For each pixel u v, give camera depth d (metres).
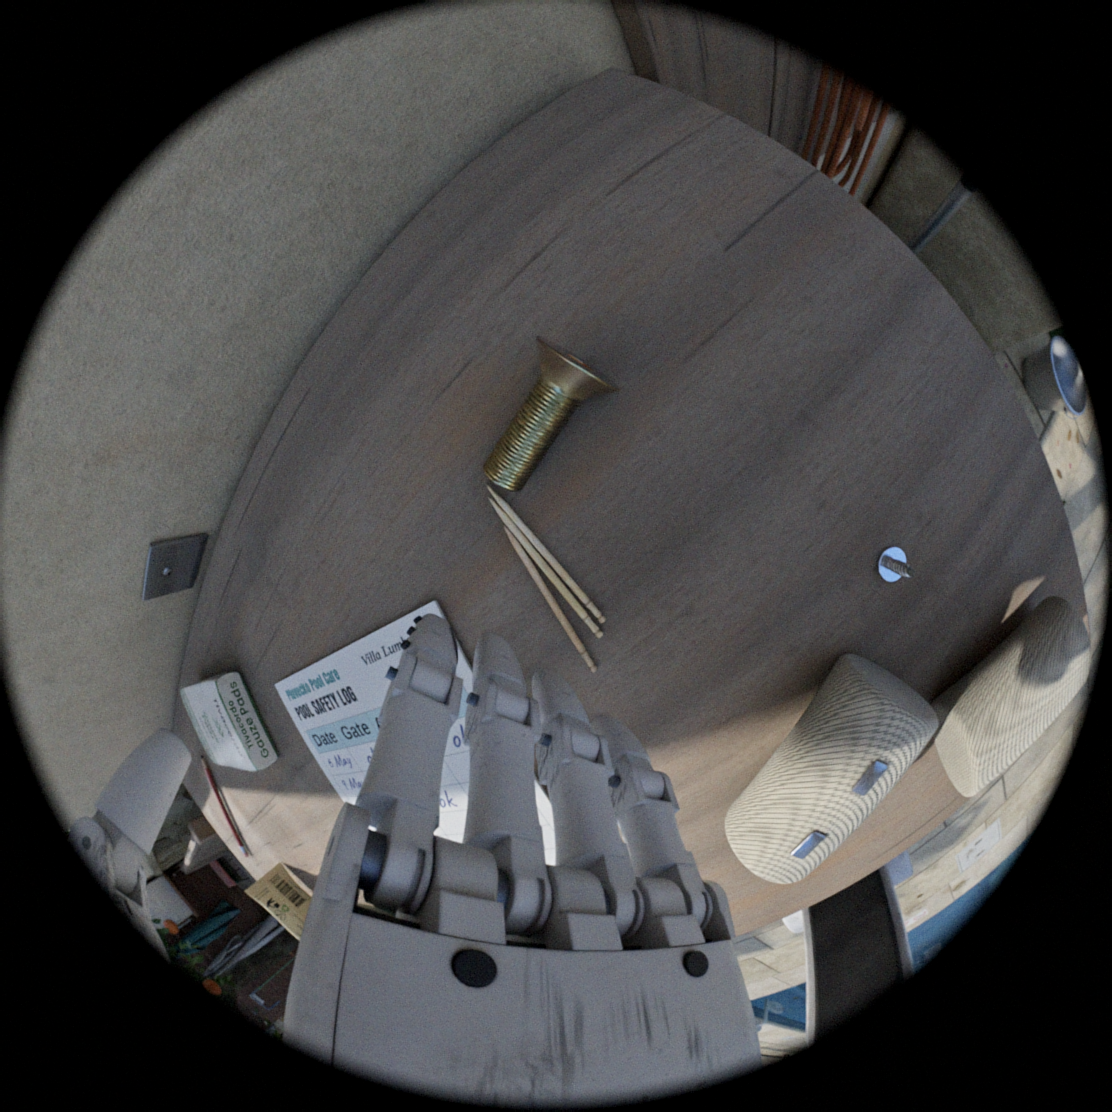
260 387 0.183
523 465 0.136
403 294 0.157
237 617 0.227
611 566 0.147
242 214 0.095
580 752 0.095
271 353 0.171
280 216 0.110
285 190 0.100
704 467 0.132
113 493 0.135
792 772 0.105
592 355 0.138
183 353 0.125
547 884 0.053
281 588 0.205
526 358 0.145
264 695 0.230
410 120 0.105
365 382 0.168
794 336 0.115
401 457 0.167
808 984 0.213
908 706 0.084
